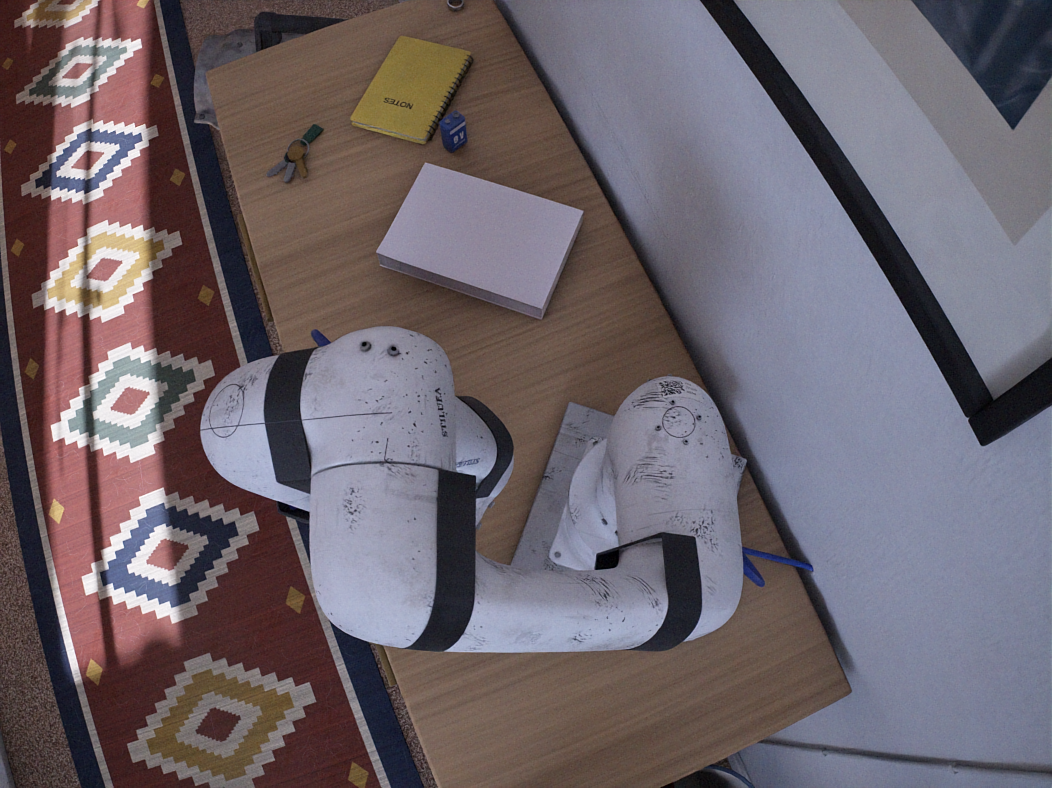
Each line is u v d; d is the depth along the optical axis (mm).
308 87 1003
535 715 736
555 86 1002
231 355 1742
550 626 435
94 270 1830
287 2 2132
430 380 448
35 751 1442
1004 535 453
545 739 728
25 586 1568
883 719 719
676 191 769
